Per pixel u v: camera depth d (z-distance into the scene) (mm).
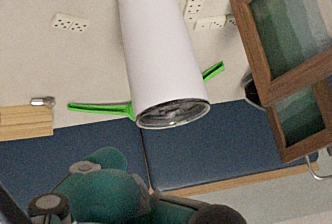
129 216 130
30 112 737
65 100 762
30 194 1191
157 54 403
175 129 1318
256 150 1341
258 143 1349
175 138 1309
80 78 681
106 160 201
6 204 74
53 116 832
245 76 833
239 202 1326
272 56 483
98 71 670
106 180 121
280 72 473
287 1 464
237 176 1310
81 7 486
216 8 555
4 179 1192
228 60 743
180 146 1304
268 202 1340
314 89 596
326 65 411
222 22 581
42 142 1240
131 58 421
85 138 1263
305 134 644
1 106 724
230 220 103
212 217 103
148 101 394
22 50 553
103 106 803
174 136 1310
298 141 664
